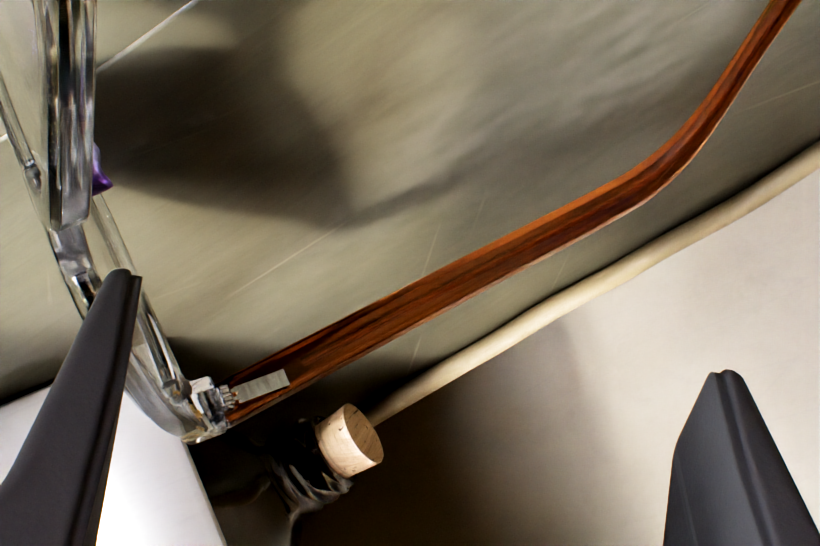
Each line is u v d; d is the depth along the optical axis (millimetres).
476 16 267
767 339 455
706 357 462
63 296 296
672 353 467
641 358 470
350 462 366
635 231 385
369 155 295
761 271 459
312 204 304
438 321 385
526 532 477
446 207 329
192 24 236
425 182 315
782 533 140
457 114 295
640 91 317
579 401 477
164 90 249
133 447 318
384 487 500
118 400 135
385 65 269
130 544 316
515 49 282
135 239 288
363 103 277
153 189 274
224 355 351
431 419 497
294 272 327
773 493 144
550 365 483
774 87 342
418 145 300
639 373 470
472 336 404
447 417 494
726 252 465
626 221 376
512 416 485
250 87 258
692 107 334
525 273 380
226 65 250
